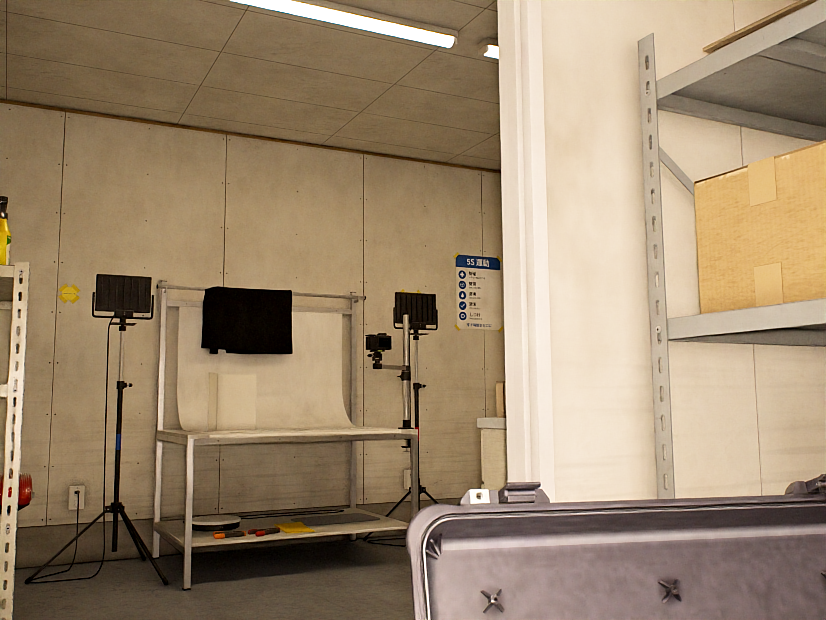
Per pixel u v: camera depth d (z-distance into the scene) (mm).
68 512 4325
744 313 1254
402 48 3816
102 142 4618
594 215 1431
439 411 5395
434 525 825
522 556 885
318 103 4506
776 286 1259
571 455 1351
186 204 4794
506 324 1408
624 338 1430
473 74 4124
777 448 1571
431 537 845
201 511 4634
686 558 918
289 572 4052
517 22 1412
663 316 1404
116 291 4147
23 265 2331
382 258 5333
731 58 1302
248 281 4910
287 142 5125
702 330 1329
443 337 5472
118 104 4499
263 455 4831
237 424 4311
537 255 1348
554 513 858
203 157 4872
